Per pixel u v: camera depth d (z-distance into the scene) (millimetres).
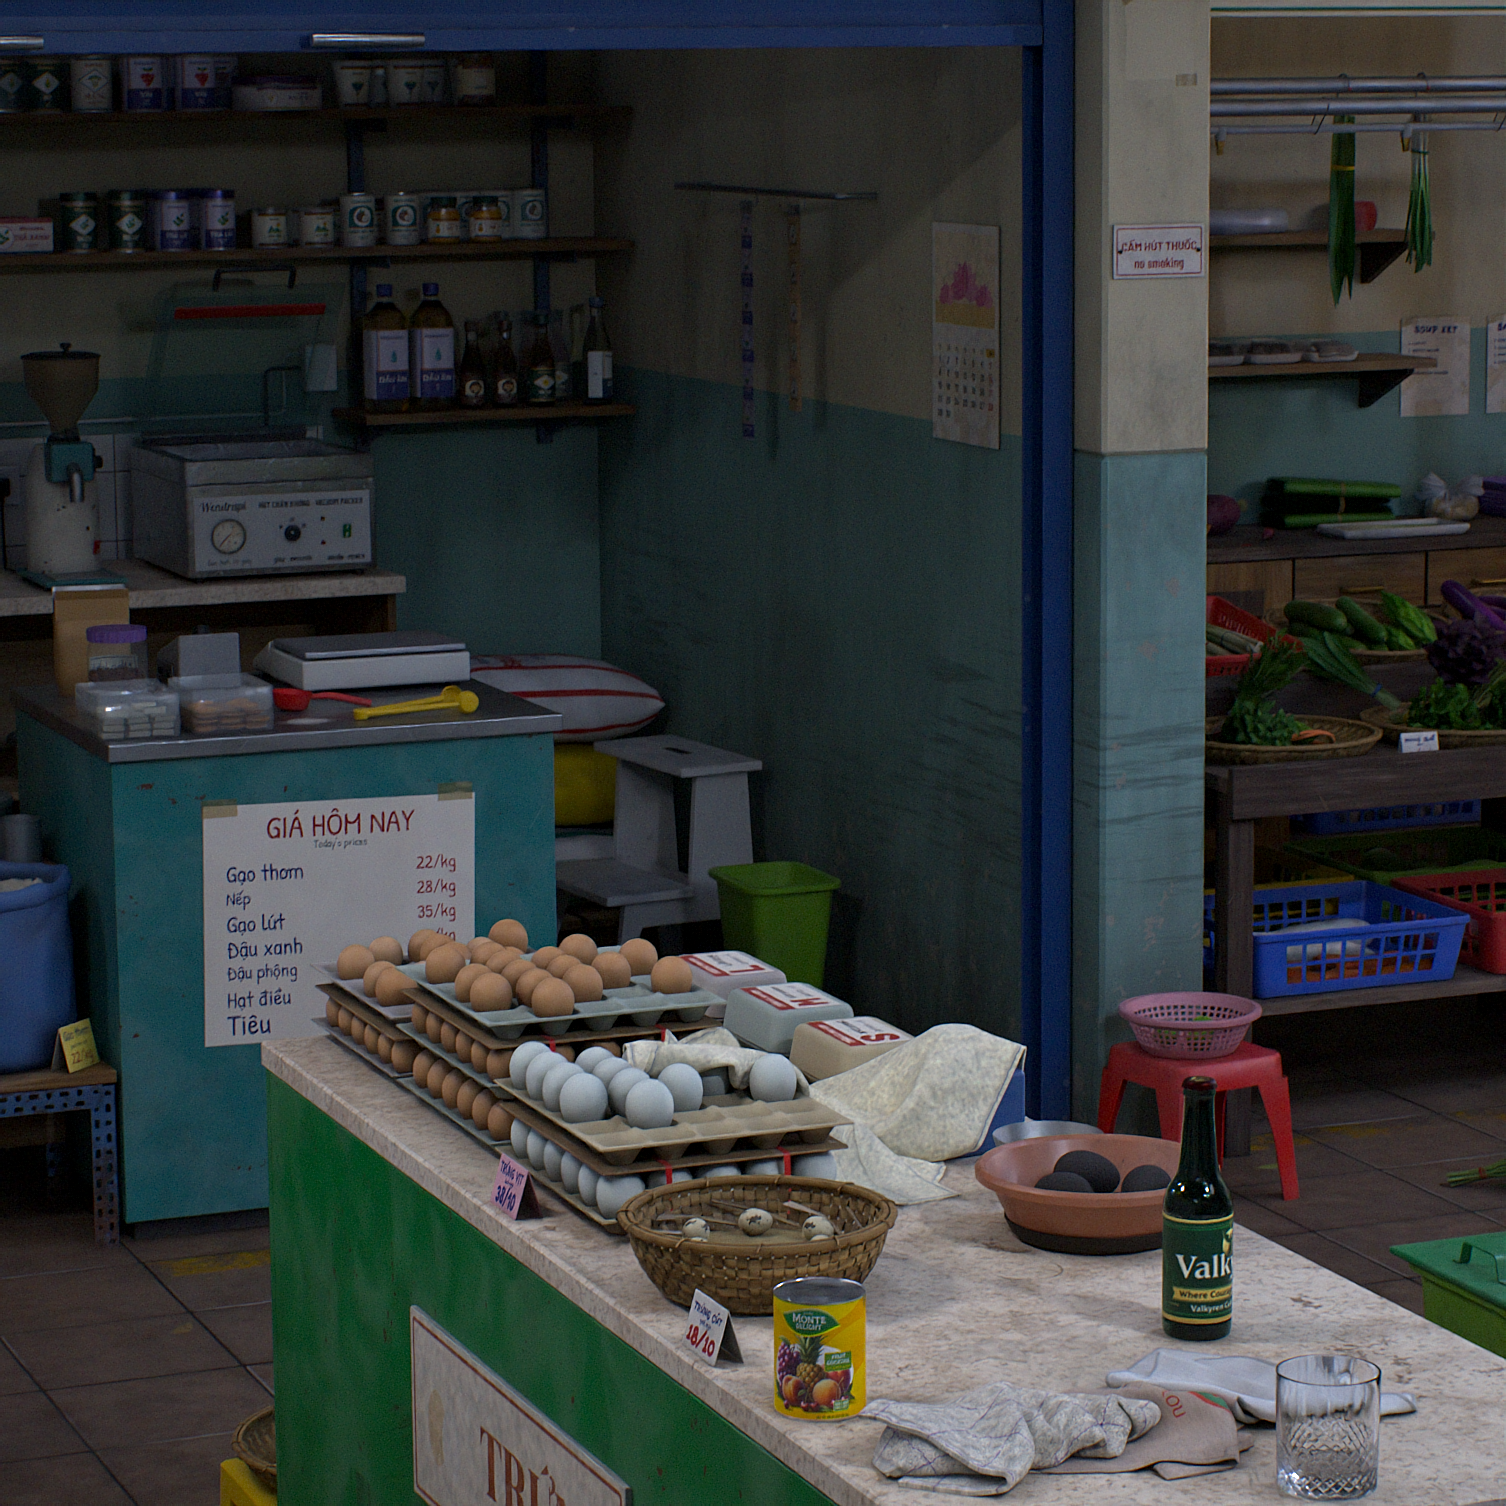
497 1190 4174
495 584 9583
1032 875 7488
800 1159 4118
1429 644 7807
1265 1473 3366
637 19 6914
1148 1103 7431
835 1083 4408
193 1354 6434
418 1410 4394
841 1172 4220
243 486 8775
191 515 8743
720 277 8876
